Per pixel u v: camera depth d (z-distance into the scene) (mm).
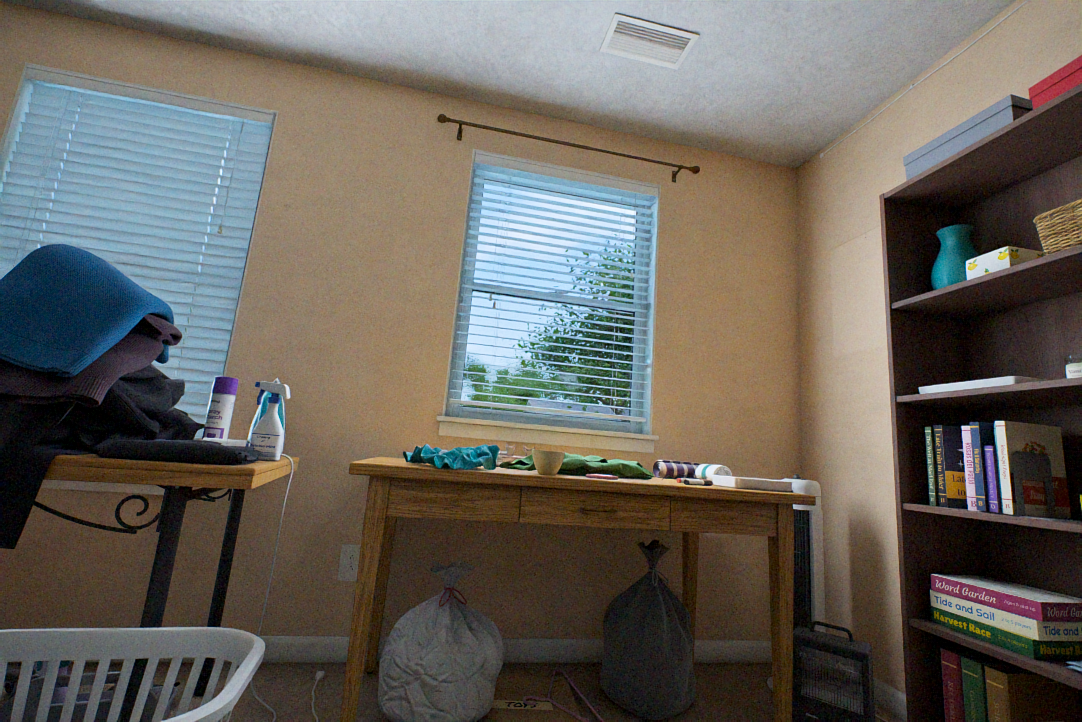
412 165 2252
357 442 2007
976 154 1456
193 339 1980
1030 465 1303
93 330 1132
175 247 2031
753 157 2627
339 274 2104
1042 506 1295
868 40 1873
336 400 2018
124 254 1979
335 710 1526
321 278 2087
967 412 1641
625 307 2366
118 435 1190
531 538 2083
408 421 2061
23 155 1965
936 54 1910
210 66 2141
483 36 1995
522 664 1966
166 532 1091
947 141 1569
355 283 2112
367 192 2189
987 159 1474
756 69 2050
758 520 1561
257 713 1476
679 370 2352
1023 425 1327
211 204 2076
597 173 2440
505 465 1691
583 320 2345
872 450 2023
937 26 1793
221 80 2140
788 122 2344
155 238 2013
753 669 2101
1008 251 1344
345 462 1986
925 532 1532
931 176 1577
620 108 2341
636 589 1792
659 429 2281
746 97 2208
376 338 2091
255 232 2063
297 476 1942
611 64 2085
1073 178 1437
